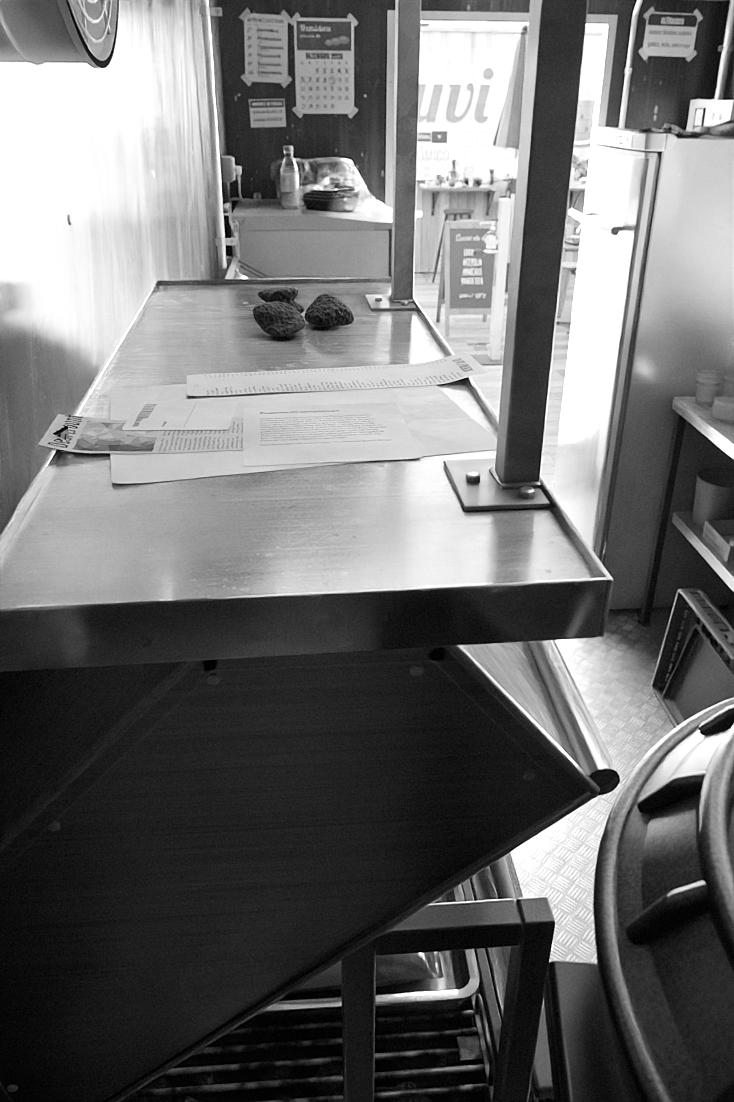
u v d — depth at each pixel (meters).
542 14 0.437
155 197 1.704
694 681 2.739
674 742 0.473
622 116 3.513
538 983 0.657
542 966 0.648
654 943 0.353
